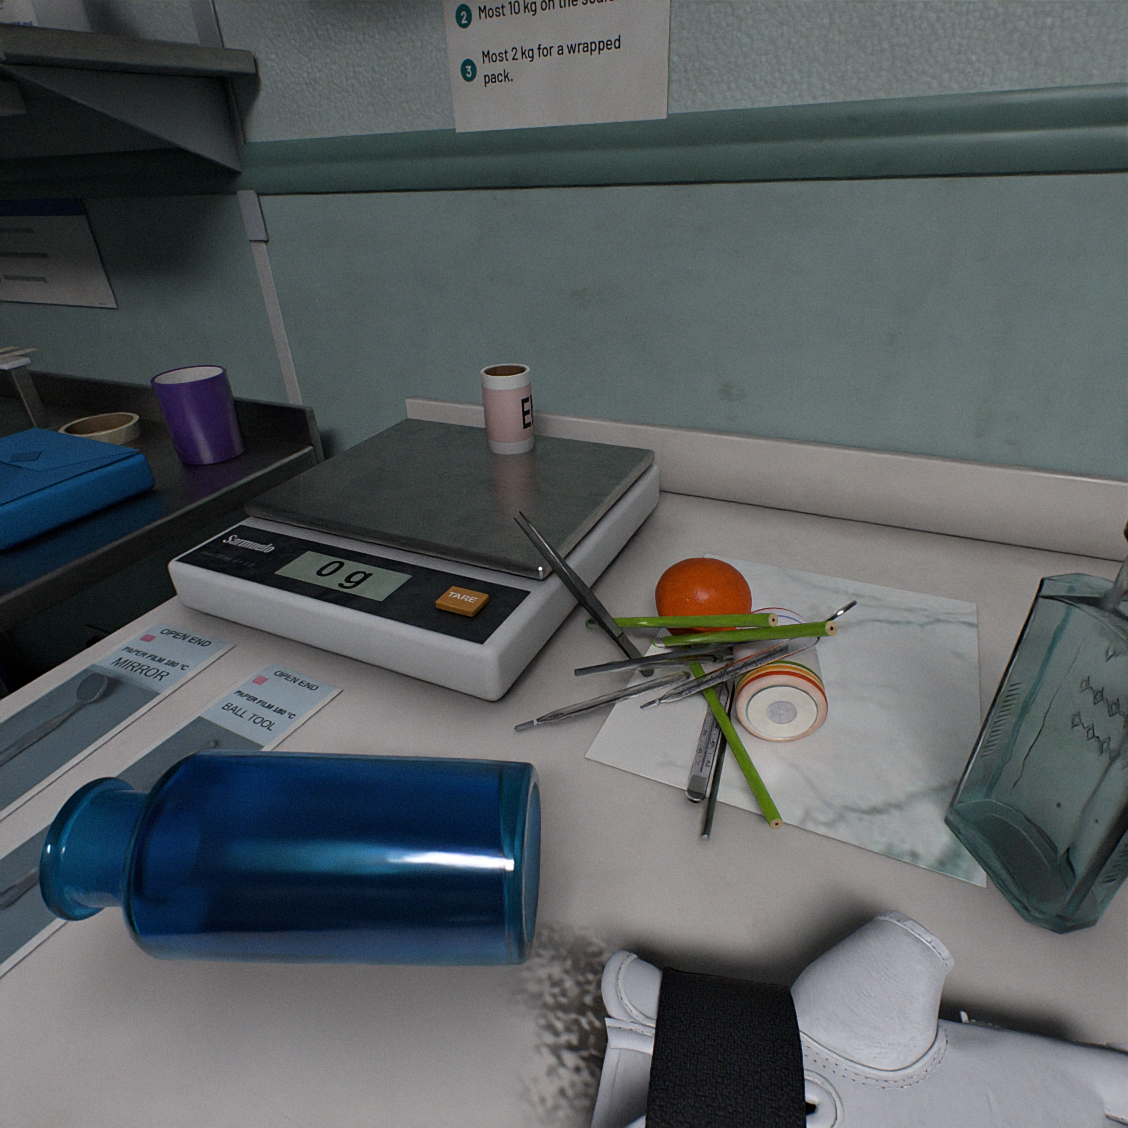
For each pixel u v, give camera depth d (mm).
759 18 533
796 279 606
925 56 502
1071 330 540
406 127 695
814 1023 246
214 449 810
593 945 325
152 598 1368
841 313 604
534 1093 275
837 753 417
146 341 1017
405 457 673
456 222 719
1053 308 538
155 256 929
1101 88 467
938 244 551
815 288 603
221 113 761
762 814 382
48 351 1134
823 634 338
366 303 816
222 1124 270
